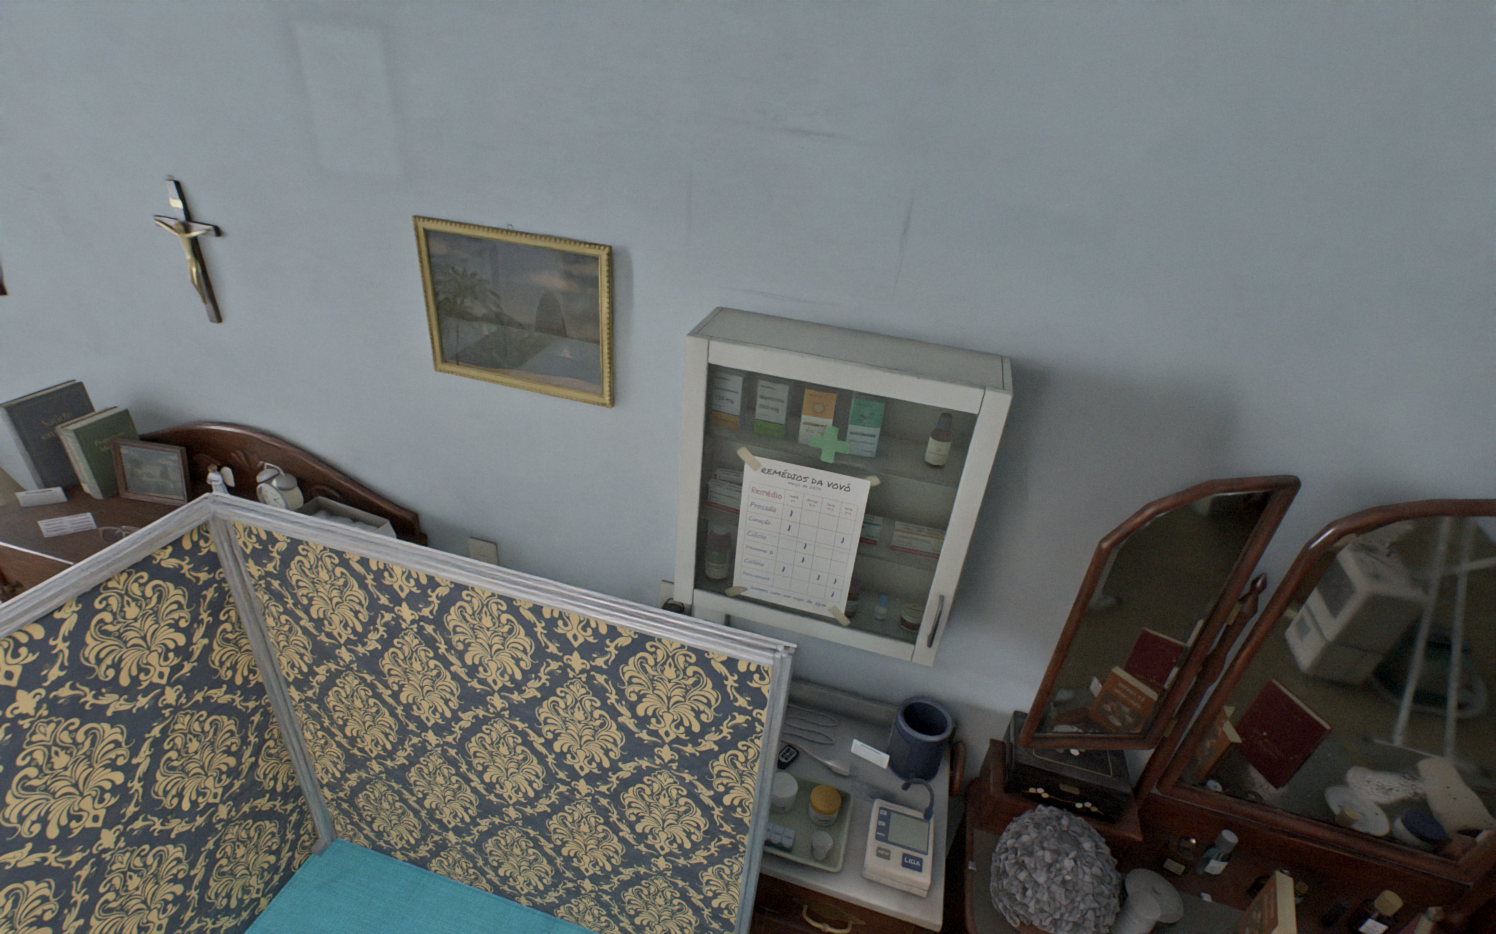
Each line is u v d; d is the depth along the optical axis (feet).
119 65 4.612
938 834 4.616
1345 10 2.893
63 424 5.677
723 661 2.773
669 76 3.711
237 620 3.445
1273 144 3.145
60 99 4.864
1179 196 3.328
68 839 2.908
